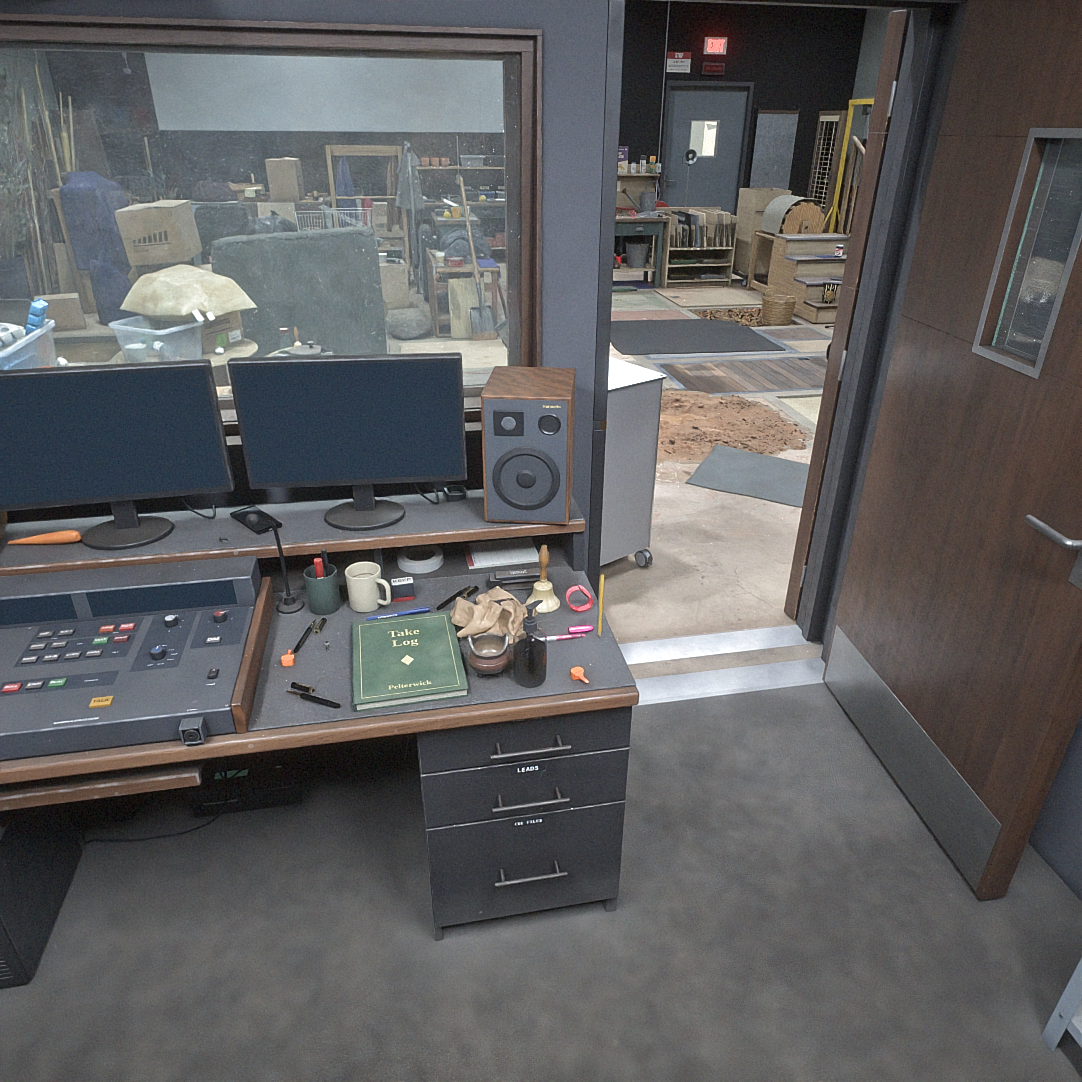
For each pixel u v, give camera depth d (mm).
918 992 1812
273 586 1958
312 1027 1731
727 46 10852
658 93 10959
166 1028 1726
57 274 7796
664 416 5337
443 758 1625
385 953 1886
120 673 1549
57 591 1674
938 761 2153
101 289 7401
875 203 2408
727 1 1988
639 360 6622
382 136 10556
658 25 10574
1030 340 2041
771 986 1822
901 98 2249
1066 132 1599
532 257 1990
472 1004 1779
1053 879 2088
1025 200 1749
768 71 11099
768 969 1859
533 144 1857
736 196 11871
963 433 1972
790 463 4621
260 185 10280
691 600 3295
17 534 1882
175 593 1721
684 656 2945
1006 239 1784
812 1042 1712
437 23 1690
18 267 7167
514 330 2312
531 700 1579
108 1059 1669
